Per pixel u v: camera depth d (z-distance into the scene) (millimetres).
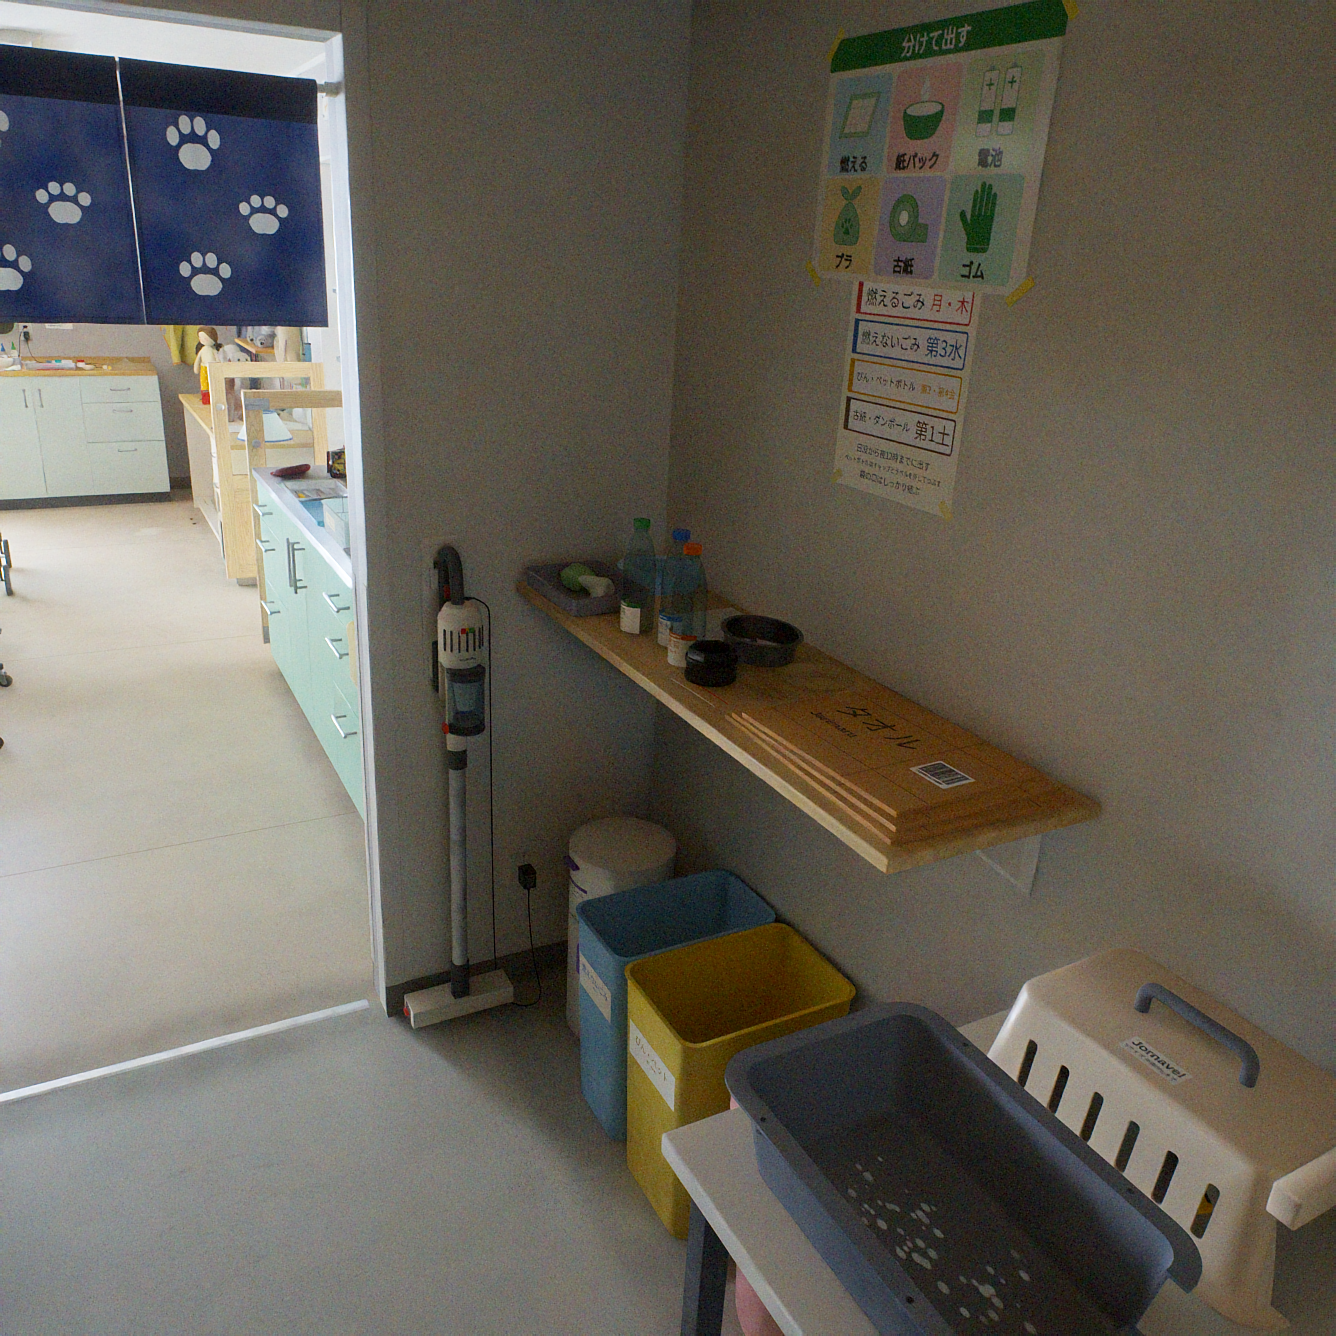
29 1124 2224
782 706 1698
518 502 2312
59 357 7060
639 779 2709
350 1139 2228
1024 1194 1108
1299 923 1264
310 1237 2006
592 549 2432
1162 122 1289
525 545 2353
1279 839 1273
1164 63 1278
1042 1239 1088
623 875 2356
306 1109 2299
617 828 2487
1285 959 1285
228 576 5507
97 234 1853
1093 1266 1036
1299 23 1139
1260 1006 1321
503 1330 1853
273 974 2710
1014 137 1480
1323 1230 1137
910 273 1687
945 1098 1204
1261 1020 1323
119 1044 2453
